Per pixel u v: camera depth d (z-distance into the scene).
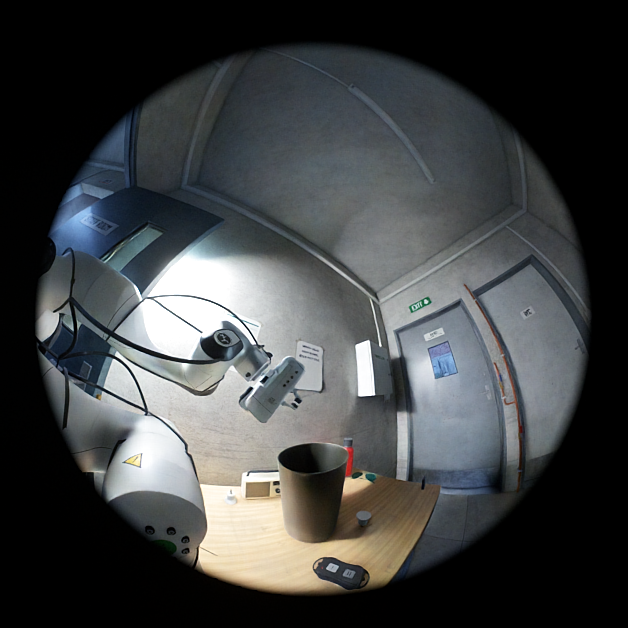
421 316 1.403
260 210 1.196
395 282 1.929
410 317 1.536
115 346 0.075
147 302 0.349
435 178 0.619
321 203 1.137
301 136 0.547
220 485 0.223
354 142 0.563
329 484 0.176
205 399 0.395
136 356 0.112
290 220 1.318
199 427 0.322
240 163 0.710
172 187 0.509
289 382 0.335
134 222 0.216
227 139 0.456
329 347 0.969
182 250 0.388
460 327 1.007
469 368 0.789
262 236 1.046
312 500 0.144
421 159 0.496
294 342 0.806
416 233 1.227
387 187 0.879
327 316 1.108
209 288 0.598
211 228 0.526
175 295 0.175
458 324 1.036
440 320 1.249
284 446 0.481
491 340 0.617
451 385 0.889
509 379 0.358
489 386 0.540
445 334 1.147
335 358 0.958
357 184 0.919
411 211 1.022
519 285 0.412
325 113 0.345
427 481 0.496
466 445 0.452
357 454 0.665
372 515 0.137
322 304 1.136
